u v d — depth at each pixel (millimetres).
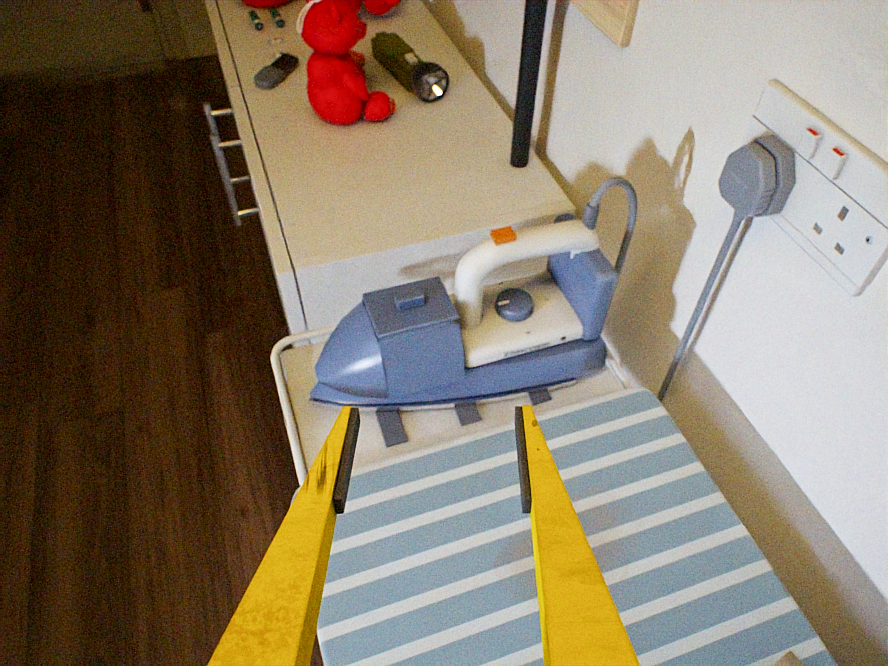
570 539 143
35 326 1817
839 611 564
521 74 766
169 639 1295
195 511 1469
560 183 871
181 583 1366
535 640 474
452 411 615
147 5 2600
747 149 485
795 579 610
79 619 1318
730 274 592
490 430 589
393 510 538
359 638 474
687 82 584
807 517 574
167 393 1675
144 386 1689
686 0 560
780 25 474
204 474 1528
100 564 1390
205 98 2588
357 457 583
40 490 1499
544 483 156
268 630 127
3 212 2130
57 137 2407
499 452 574
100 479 1518
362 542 520
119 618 1320
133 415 1632
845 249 457
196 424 1616
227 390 1683
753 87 513
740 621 484
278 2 1143
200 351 1765
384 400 601
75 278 1939
